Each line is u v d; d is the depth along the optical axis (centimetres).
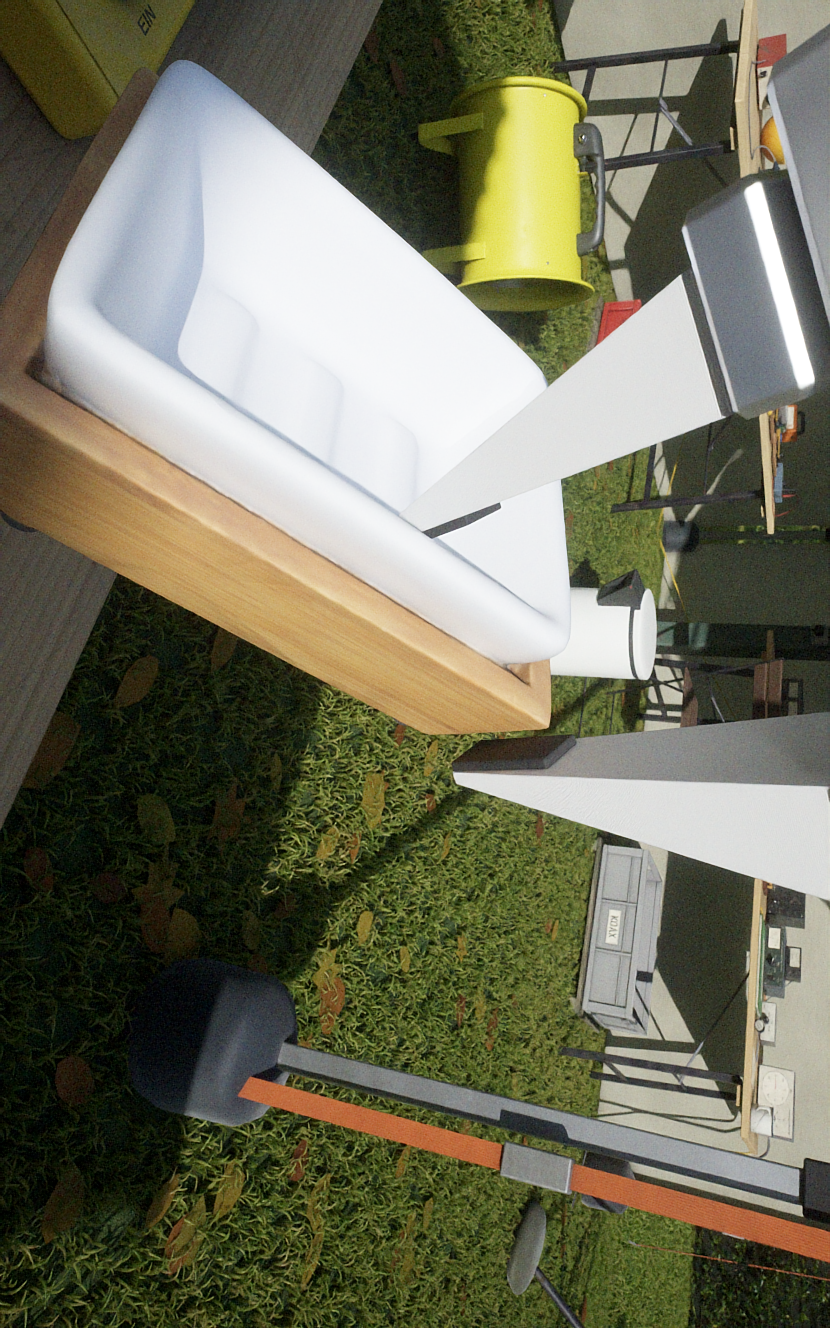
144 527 14.6
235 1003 121.4
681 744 15.5
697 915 410.9
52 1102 113.6
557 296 227.7
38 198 26.3
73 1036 112.8
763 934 335.9
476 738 248.4
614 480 400.9
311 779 170.7
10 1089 106.1
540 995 308.5
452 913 234.4
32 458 13.5
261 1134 156.1
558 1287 335.1
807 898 399.4
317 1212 170.0
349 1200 184.7
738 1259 671.4
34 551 26.4
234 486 14.8
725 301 10.4
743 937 399.7
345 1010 183.5
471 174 203.6
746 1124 295.9
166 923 130.0
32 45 24.3
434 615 17.3
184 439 13.9
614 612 271.1
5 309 13.1
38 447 13.2
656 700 472.5
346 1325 182.3
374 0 45.5
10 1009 107.0
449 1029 234.9
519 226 199.4
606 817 15.8
